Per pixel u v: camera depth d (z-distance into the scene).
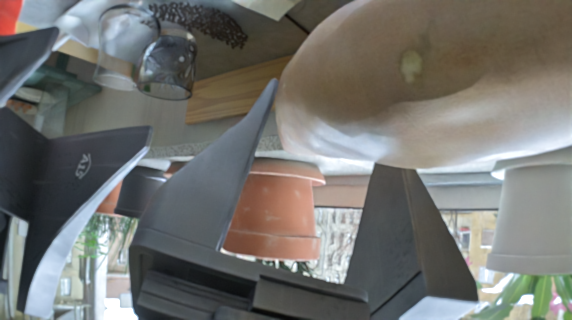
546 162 0.299
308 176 0.530
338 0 0.446
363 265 0.143
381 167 0.153
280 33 0.546
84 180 0.171
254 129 0.125
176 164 0.670
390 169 0.144
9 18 0.233
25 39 0.112
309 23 0.510
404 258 0.115
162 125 0.856
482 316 0.277
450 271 0.107
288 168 0.523
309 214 0.545
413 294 0.105
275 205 0.521
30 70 0.107
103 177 0.168
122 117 1.010
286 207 0.523
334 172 0.624
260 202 0.525
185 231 0.090
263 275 0.089
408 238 0.117
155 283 0.085
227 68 0.694
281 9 0.464
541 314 0.279
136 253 0.087
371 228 0.146
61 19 0.474
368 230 0.148
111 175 0.167
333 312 0.089
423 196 0.128
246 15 0.500
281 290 0.089
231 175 0.108
